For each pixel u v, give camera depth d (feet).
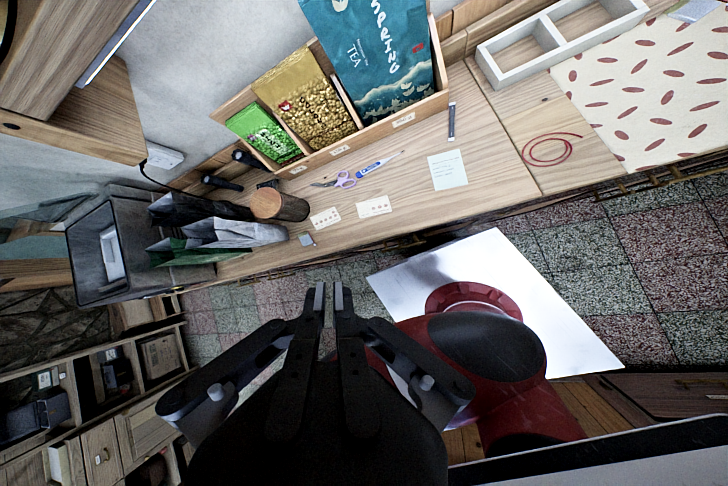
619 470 0.398
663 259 3.081
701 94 1.068
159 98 1.347
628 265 3.219
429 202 1.565
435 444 0.229
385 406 0.262
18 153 1.504
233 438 0.227
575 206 3.456
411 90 1.415
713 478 0.335
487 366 0.630
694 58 1.077
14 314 5.284
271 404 0.240
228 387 0.294
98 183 2.030
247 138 1.597
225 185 2.107
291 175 1.960
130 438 5.090
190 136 1.717
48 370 5.007
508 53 1.382
